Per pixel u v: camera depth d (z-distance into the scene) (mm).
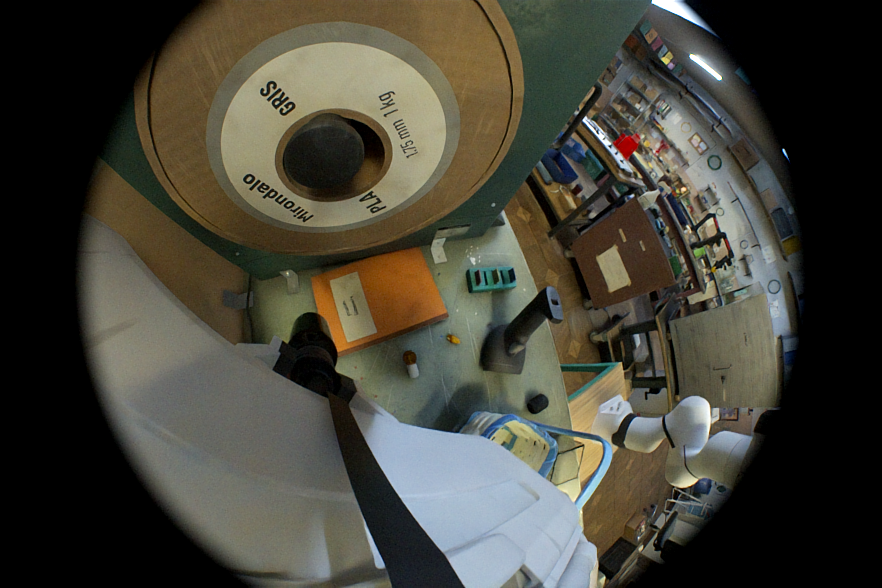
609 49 70
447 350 344
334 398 53
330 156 61
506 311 389
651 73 1426
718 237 802
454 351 345
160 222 103
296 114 53
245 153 55
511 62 53
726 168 981
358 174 113
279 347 72
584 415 480
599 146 883
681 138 1593
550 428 195
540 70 103
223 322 227
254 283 302
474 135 95
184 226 112
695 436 147
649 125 2101
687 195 1900
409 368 307
